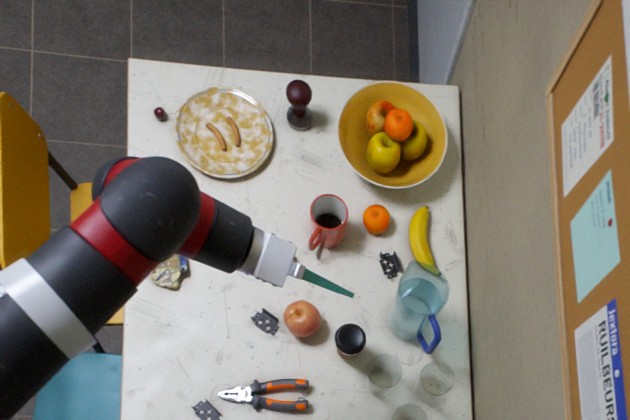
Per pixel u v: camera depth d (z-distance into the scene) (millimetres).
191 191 692
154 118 1466
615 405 786
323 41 2378
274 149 1494
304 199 1484
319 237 1425
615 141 794
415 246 1467
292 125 1495
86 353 1644
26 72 2209
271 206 1470
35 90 2204
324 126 1520
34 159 1471
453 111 1571
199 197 706
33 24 2240
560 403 980
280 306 1435
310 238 1386
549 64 1035
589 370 856
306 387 1386
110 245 649
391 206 1510
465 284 1504
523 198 1147
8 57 2209
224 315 1415
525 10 1150
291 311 1366
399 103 1503
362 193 1506
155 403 1364
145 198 660
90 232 644
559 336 946
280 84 1521
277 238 865
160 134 1462
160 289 1405
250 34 2343
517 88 1185
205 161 1454
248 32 2343
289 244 875
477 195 1449
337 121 1444
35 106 2195
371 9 2424
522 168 1154
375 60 2394
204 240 817
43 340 635
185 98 1484
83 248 638
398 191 1519
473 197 1483
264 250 862
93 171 2185
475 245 1464
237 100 1486
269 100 1511
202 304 1412
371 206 1459
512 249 1205
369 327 1455
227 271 866
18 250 1369
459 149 1558
